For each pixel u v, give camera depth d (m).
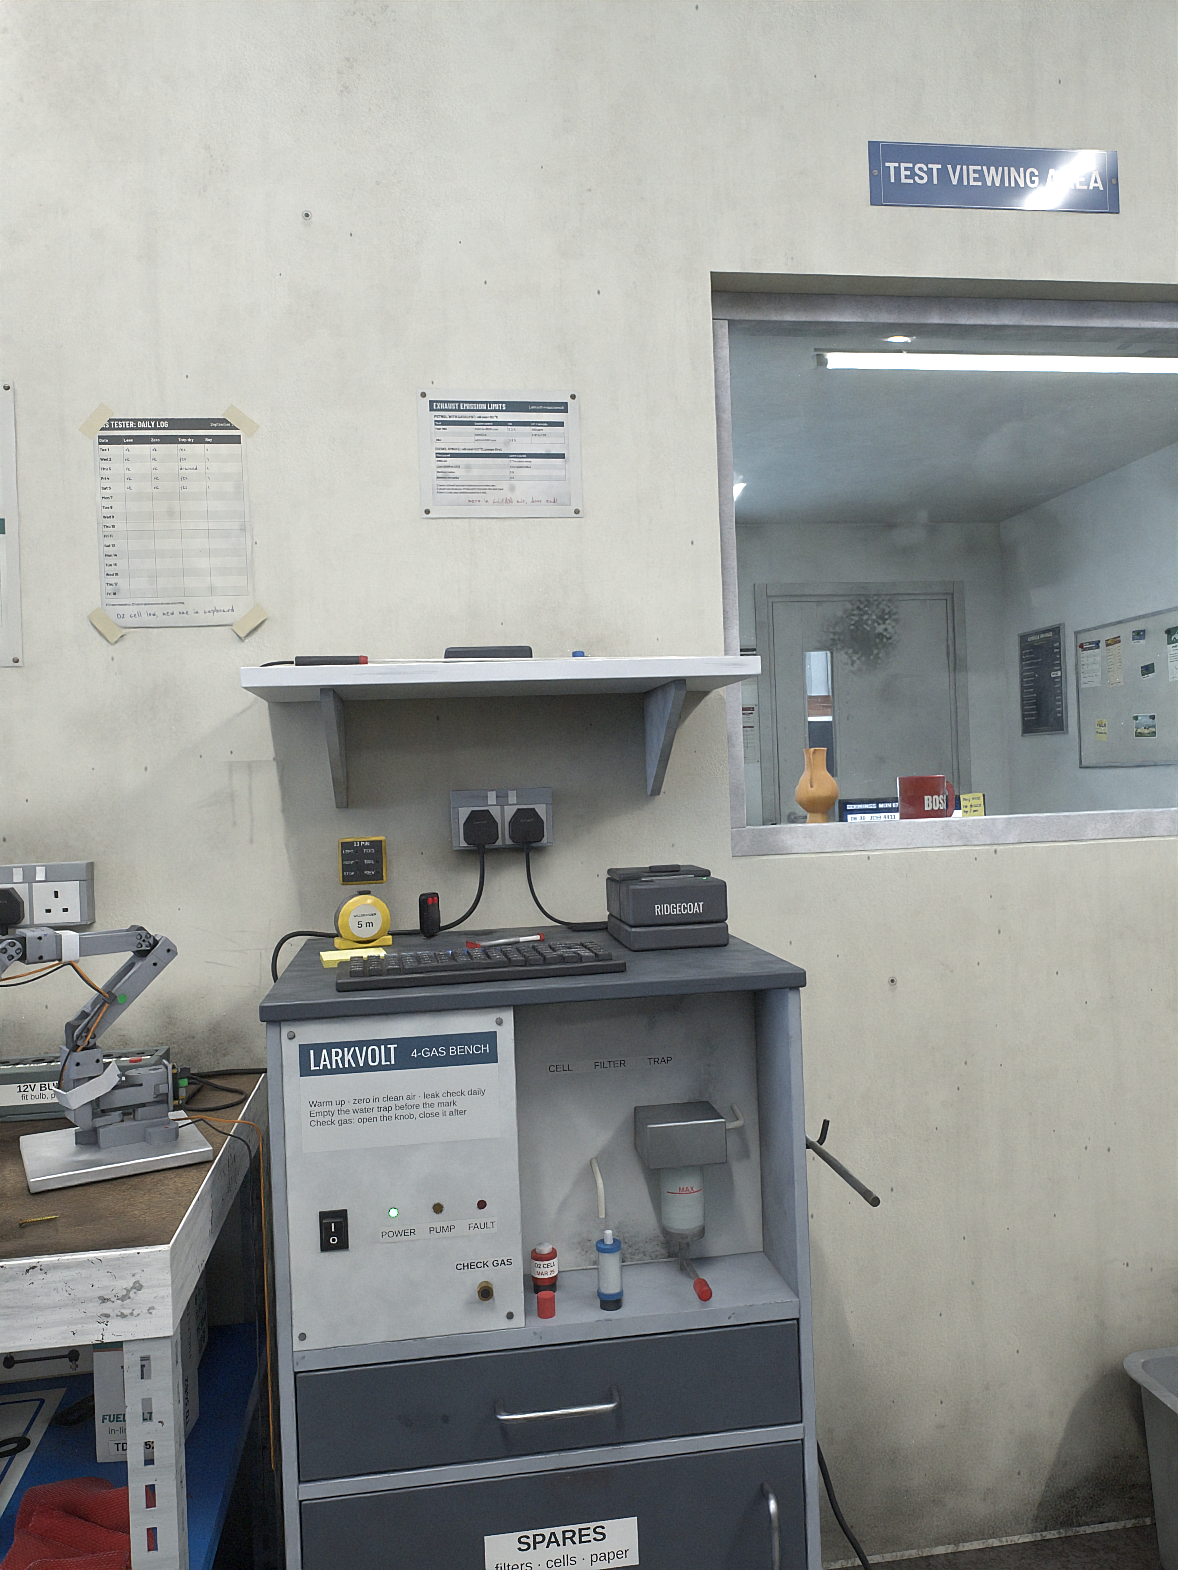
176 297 1.689
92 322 1.672
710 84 1.805
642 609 1.786
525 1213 1.357
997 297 1.946
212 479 1.693
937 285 1.888
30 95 1.661
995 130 1.872
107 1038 1.672
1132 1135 1.900
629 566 1.784
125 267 1.679
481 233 1.753
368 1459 1.203
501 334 1.757
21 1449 1.375
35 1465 1.344
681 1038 1.384
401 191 1.736
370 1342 1.203
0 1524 1.237
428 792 1.739
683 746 1.795
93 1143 1.316
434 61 1.744
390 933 1.679
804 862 1.822
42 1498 1.181
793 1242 1.281
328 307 1.720
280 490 1.709
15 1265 1.022
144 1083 1.321
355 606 1.724
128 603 1.676
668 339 1.794
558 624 1.768
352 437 1.725
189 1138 1.321
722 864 1.803
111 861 1.673
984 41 1.870
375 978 1.232
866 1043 1.836
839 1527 1.826
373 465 1.729
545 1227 1.360
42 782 1.660
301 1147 1.194
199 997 1.690
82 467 1.670
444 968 1.254
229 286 1.700
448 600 1.744
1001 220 1.873
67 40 1.669
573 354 1.772
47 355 1.663
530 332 1.763
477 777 1.749
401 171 1.736
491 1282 1.221
